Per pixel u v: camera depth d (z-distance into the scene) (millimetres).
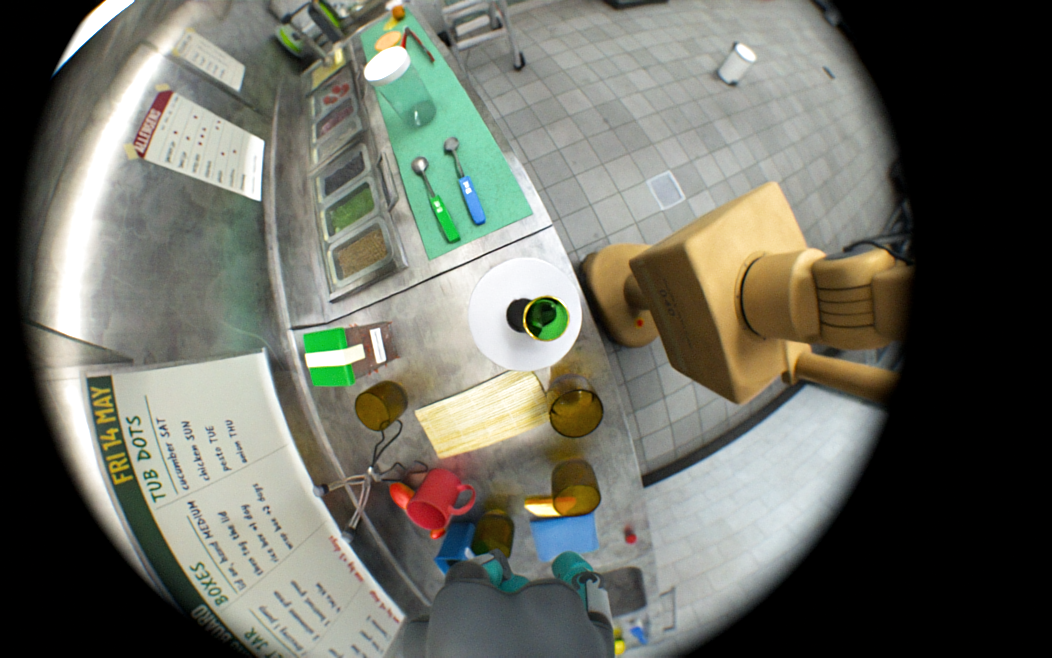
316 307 488
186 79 257
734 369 258
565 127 1290
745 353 254
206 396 205
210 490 139
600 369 336
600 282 924
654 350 1024
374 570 247
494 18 1372
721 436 791
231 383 250
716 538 328
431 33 526
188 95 267
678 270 356
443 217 415
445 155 456
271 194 469
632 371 1045
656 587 187
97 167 108
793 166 765
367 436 436
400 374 430
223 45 351
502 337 296
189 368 199
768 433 559
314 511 246
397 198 418
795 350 204
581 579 70
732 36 907
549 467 333
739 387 247
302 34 478
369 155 481
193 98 280
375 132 519
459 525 347
